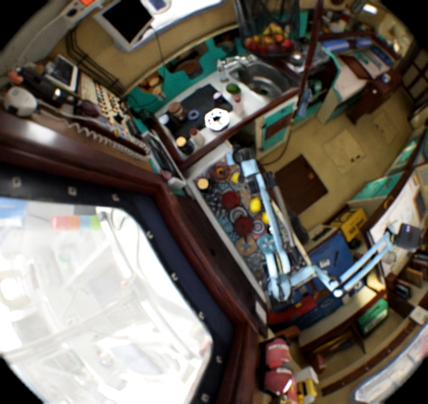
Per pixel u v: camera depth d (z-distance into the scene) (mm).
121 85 622
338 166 1405
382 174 1226
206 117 802
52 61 202
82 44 257
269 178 448
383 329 445
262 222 783
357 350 485
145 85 937
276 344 364
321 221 1434
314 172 1478
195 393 154
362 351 413
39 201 164
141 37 284
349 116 1335
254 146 1294
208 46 642
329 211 1416
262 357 353
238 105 732
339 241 960
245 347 328
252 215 797
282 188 1557
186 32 510
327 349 640
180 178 689
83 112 291
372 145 1270
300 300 998
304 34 670
